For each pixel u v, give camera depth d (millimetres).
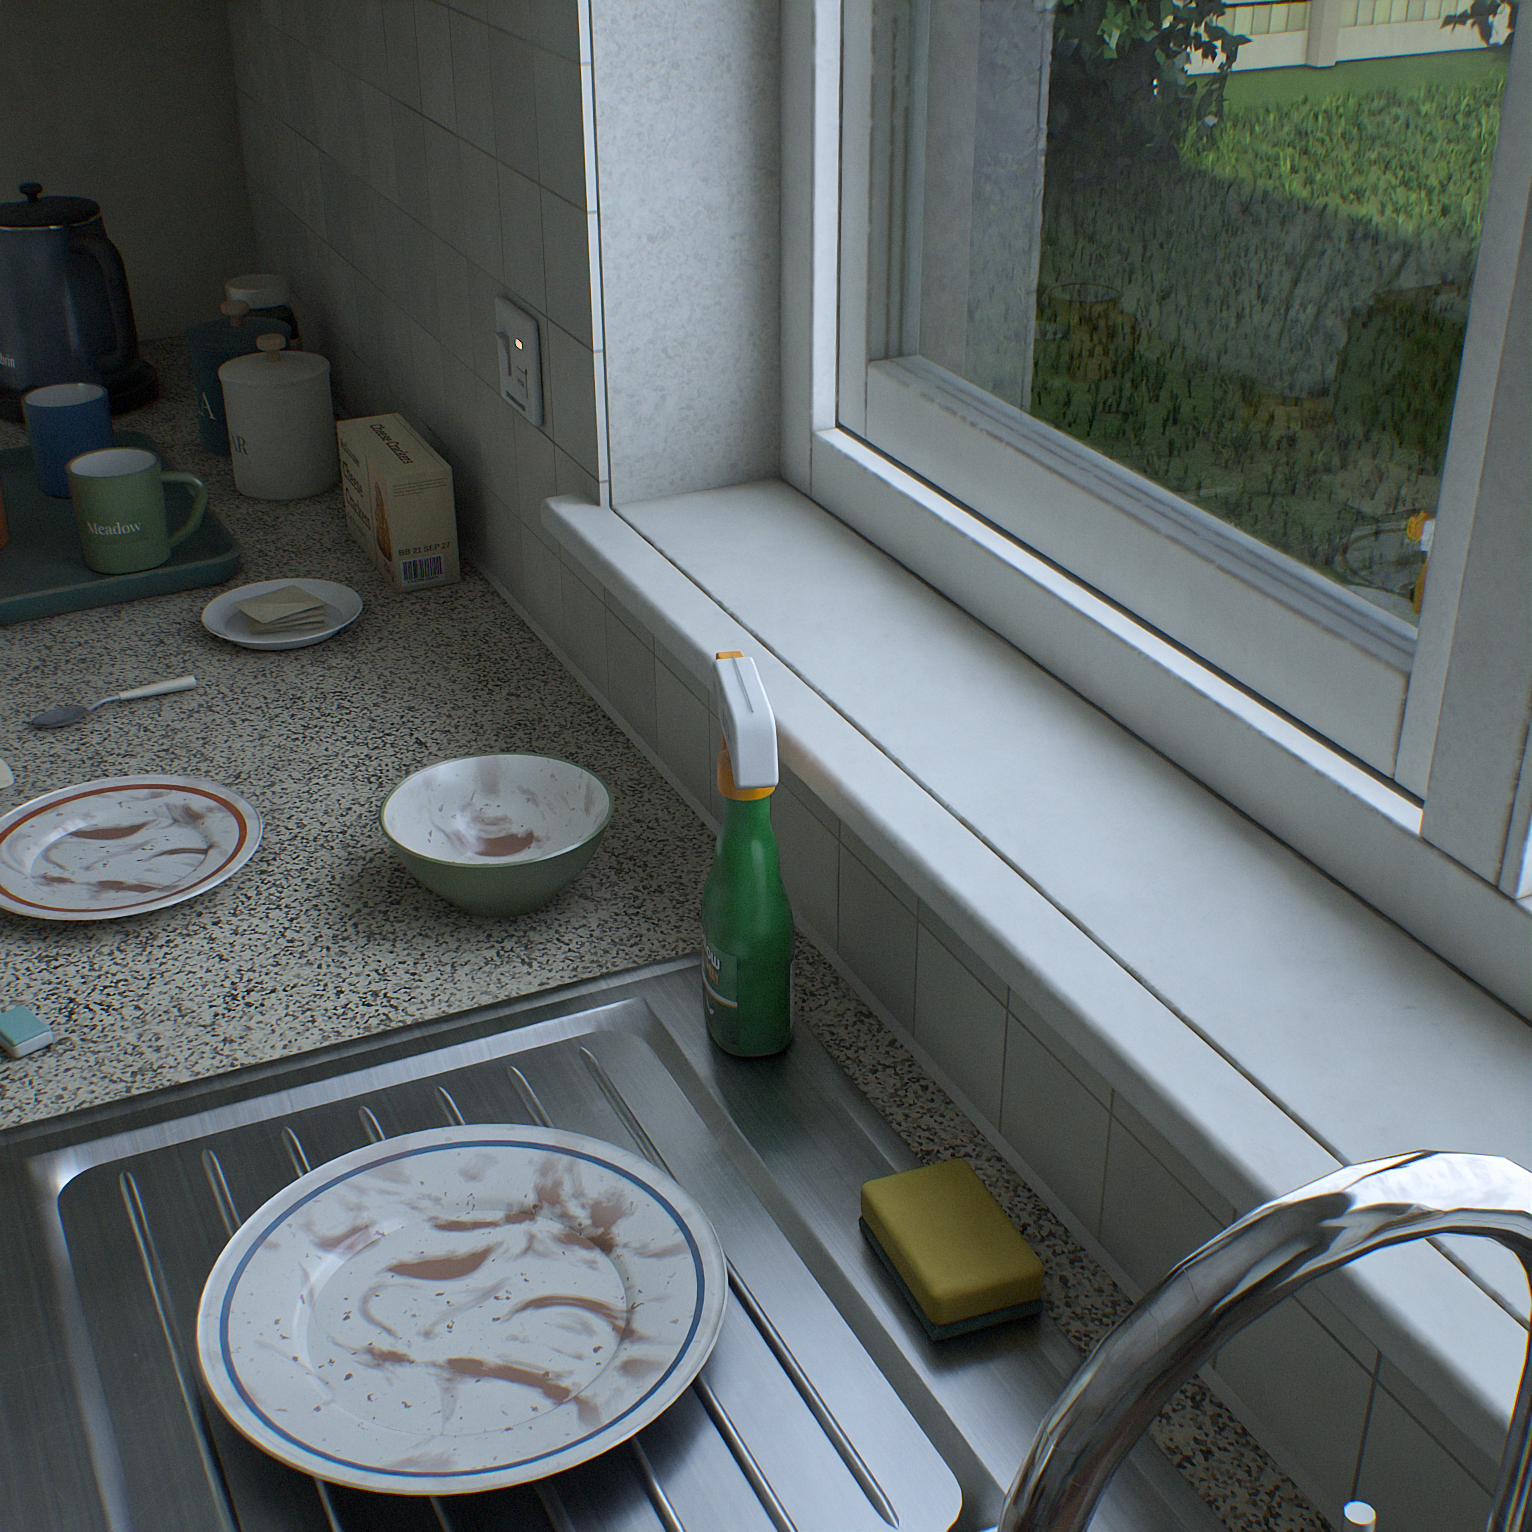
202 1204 1110
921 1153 1139
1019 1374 987
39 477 2019
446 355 1845
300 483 2031
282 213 2347
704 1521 919
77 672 1689
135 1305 1042
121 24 2362
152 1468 947
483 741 1578
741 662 1169
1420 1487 852
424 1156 1108
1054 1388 979
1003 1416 963
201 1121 1165
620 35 1395
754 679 1152
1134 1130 1007
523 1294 1035
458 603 1811
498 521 1802
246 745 1573
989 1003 1123
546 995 1268
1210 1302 519
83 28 2347
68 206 2212
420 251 1852
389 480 1779
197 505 1855
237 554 1844
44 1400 974
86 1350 1011
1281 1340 925
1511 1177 556
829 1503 928
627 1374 973
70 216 2189
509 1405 968
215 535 1907
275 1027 1246
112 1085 1196
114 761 1551
